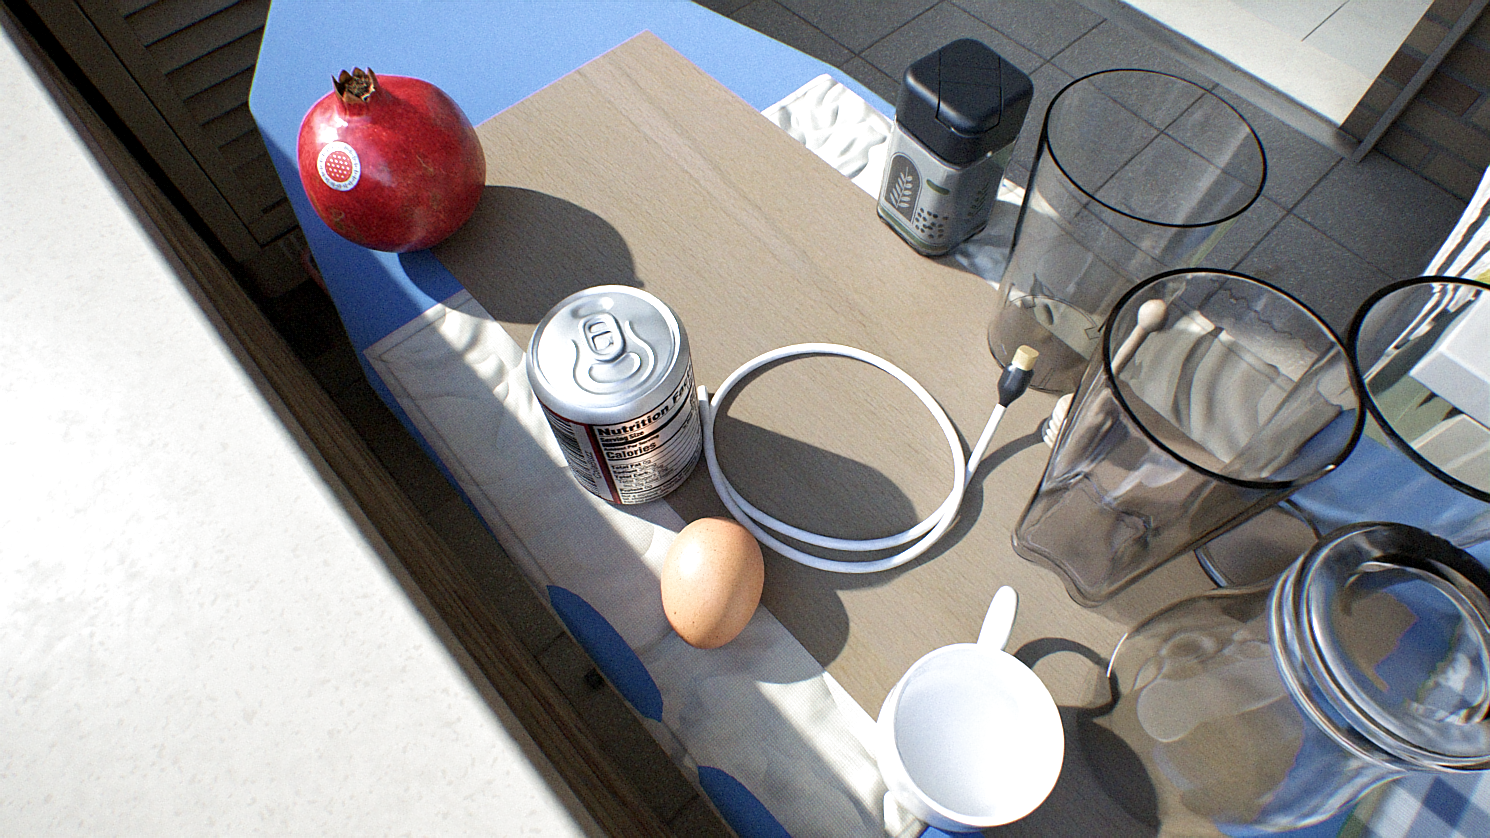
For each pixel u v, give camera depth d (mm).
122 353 280
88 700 225
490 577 1280
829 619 377
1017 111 401
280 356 872
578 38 575
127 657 231
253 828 210
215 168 1129
